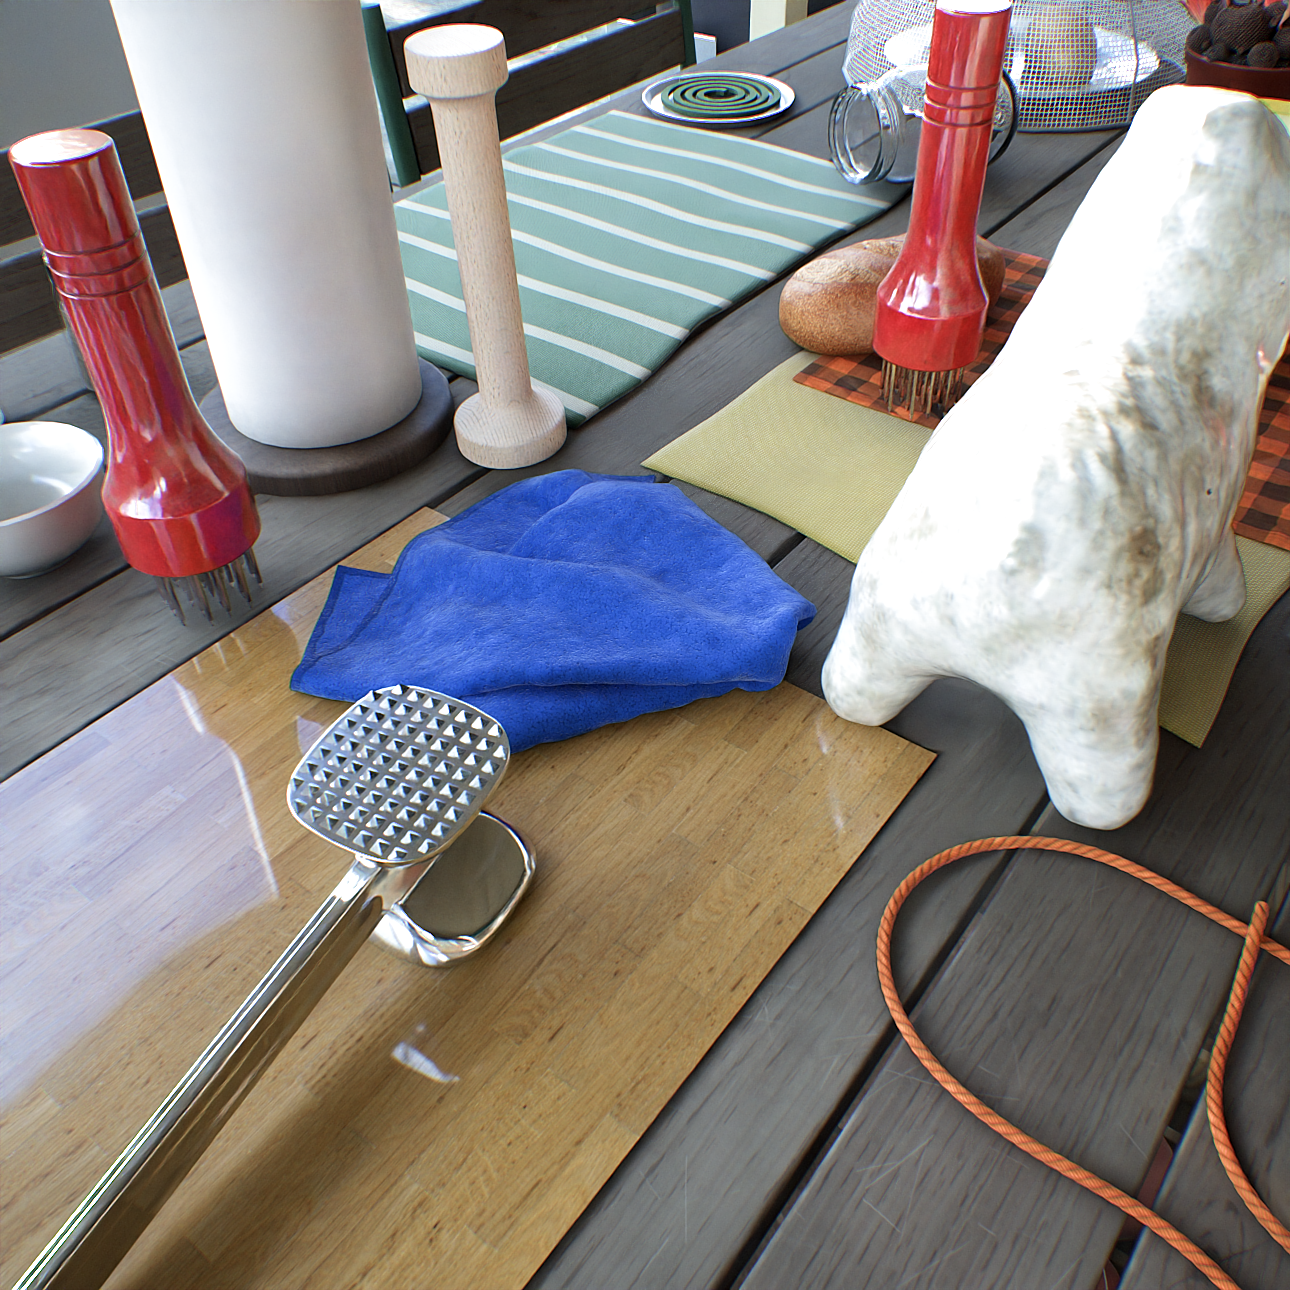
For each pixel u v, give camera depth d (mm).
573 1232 330
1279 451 620
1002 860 431
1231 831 434
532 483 592
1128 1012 379
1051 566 373
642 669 467
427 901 391
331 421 600
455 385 686
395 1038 373
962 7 522
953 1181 340
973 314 600
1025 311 463
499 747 371
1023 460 383
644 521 534
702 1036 372
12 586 551
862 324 682
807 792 447
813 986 388
